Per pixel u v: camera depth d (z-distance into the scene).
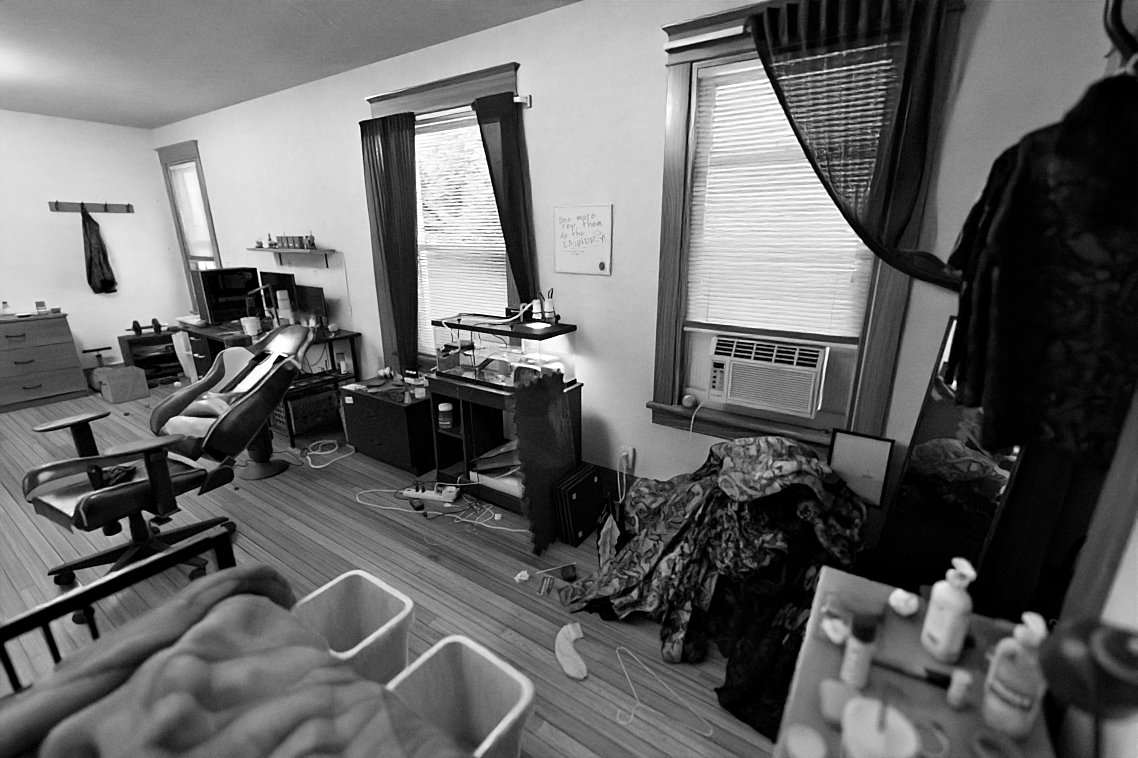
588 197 2.493
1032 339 1.161
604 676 1.718
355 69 3.206
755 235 2.116
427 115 2.854
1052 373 1.152
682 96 2.110
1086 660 0.637
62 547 2.428
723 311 2.275
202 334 3.794
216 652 1.102
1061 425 1.146
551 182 2.592
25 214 4.449
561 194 2.576
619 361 2.623
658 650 1.824
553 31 2.385
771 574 1.833
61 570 2.124
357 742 0.973
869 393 1.985
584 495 2.475
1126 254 1.005
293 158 3.822
